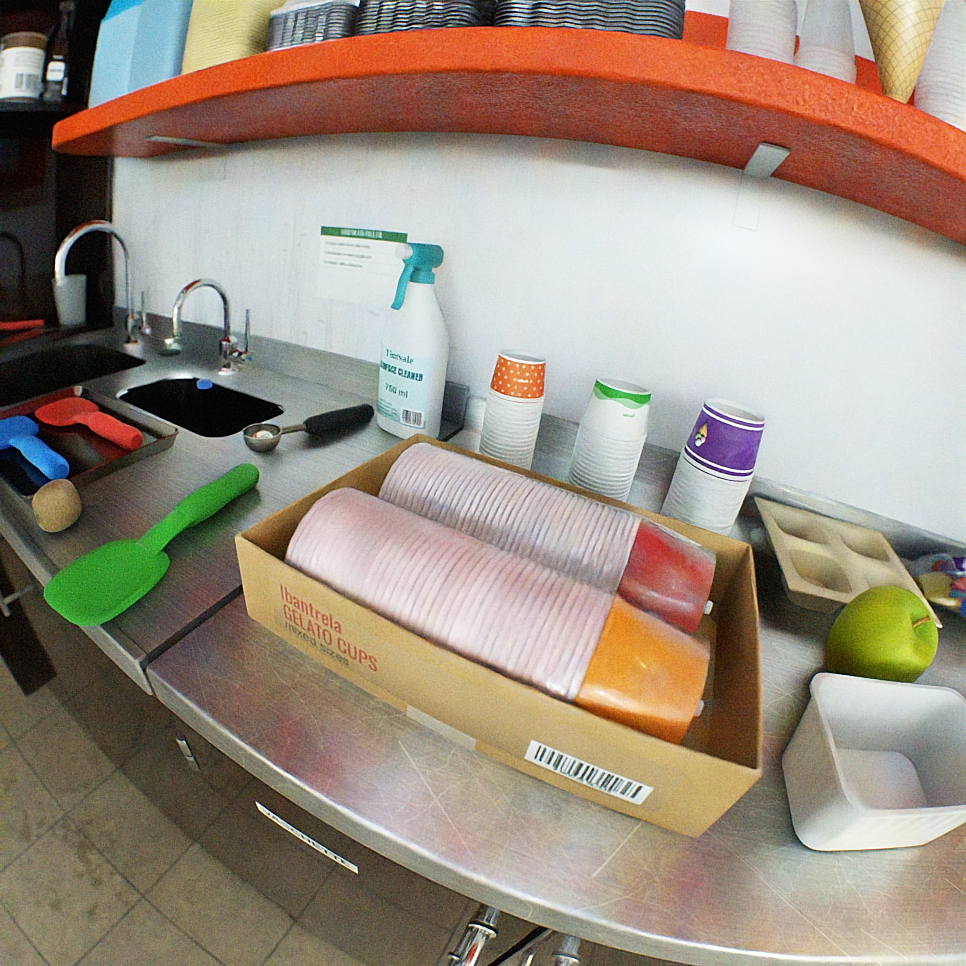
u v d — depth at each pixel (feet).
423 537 0.945
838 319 1.589
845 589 1.345
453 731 0.856
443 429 2.306
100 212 3.014
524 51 1.035
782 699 1.008
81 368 3.033
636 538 1.051
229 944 1.942
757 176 1.505
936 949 0.341
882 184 1.076
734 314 1.762
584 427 1.731
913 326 1.455
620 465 1.692
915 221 1.278
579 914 0.565
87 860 2.078
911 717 0.776
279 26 1.476
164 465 1.620
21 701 3.000
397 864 0.725
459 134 1.926
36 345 2.772
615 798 0.731
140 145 2.191
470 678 0.776
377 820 0.688
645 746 0.661
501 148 1.884
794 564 1.519
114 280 3.355
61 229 3.075
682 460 1.629
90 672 1.476
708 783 0.632
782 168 1.341
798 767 0.750
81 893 1.829
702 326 1.832
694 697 0.706
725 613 1.207
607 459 1.682
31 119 2.223
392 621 0.853
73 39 2.317
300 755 0.775
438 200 2.079
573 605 0.818
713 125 1.148
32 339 2.748
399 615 0.857
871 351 1.567
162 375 2.486
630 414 1.617
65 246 2.269
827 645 1.081
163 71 1.672
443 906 0.753
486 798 0.757
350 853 0.804
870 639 0.913
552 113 1.411
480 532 1.136
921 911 0.429
